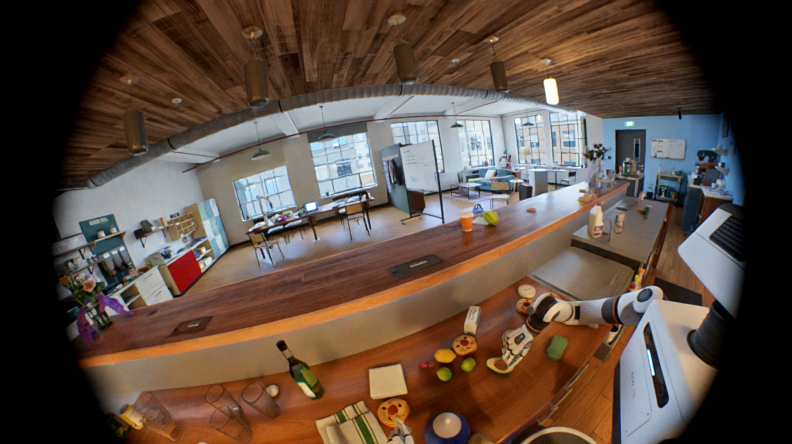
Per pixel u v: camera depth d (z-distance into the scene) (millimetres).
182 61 630
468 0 755
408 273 858
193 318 654
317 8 702
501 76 1252
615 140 4115
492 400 504
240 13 538
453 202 6452
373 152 6964
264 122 4077
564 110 4467
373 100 4757
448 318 937
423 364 690
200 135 2049
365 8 789
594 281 846
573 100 2844
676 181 2704
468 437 392
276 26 740
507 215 1319
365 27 983
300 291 833
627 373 242
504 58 1548
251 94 778
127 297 1695
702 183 1530
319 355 750
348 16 834
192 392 524
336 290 812
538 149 7265
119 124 716
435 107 6464
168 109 968
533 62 1550
